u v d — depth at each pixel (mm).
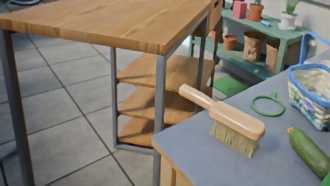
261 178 527
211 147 588
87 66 2401
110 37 704
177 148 572
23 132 856
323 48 1955
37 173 1336
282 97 829
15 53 2449
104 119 1774
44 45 2680
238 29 2525
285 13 1942
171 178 594
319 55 1224
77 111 1813
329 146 643
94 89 2081
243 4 1983
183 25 868
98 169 1405
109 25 776
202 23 1251
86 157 1467
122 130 1613
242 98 793
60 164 1403
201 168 531
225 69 2714
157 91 742
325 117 659
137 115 1487
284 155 595
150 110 1540
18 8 3622
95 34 706
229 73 2642
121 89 2130
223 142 608
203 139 608
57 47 2677
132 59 2648
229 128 597
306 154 562
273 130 672
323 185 413
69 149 1503
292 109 773
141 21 849
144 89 1737
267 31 1798
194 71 1616
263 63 2136
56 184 1294
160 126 780
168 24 857
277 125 693
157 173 839
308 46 2008
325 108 642
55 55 2515
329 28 1900
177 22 889
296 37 1777
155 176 844
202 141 602
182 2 1171
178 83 1459
